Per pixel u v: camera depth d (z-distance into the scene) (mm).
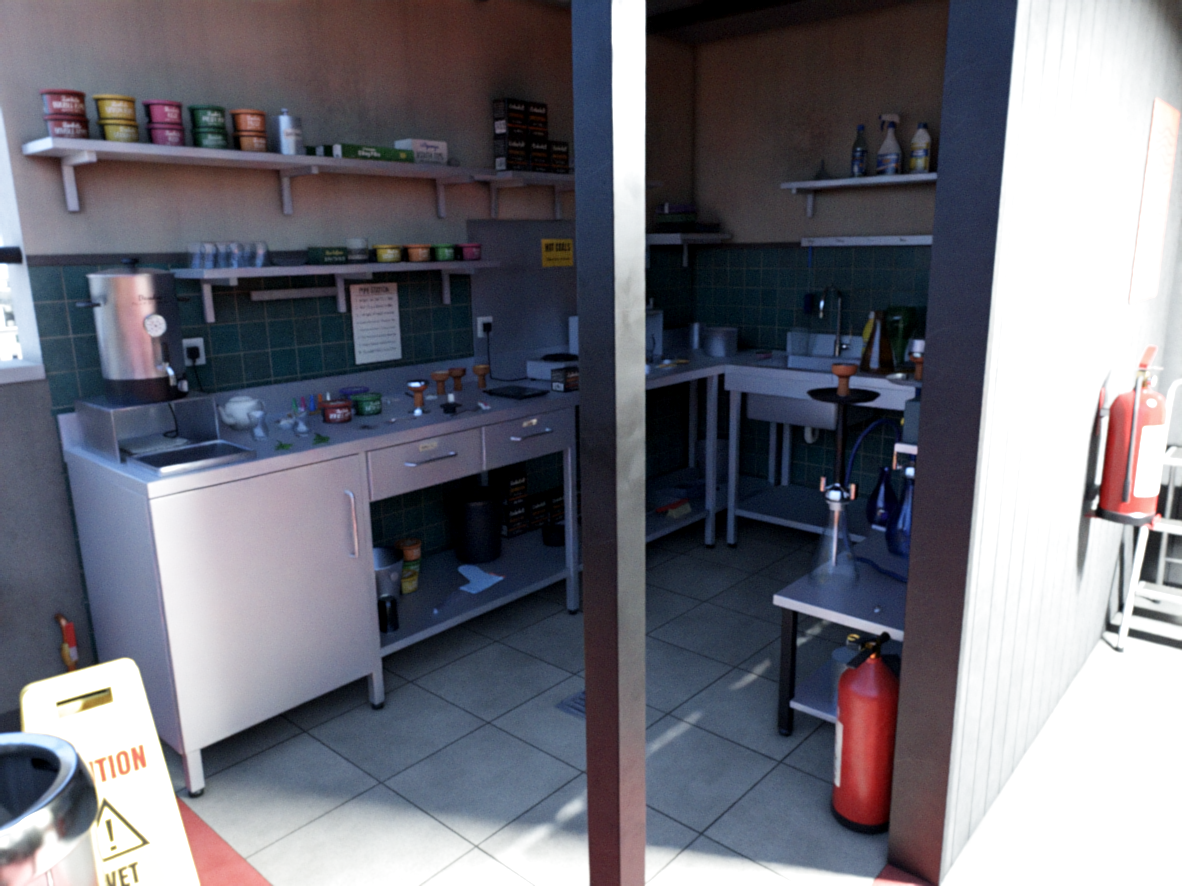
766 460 4617
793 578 3773
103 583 2451
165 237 2615
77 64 2377
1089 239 2185
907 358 3986
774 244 4351
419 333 3380
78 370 2485
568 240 3923
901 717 1943
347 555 2565
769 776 2378
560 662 3046
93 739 1745
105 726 1760
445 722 2675
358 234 3116
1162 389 3358
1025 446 1997
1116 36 2107
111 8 2421
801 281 4293
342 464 2508
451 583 3257
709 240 4486
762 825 2179
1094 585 2918
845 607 2391
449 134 3357
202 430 2535
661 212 4232
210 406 2470
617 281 995
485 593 3158
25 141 2311
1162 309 3182
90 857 1392
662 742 2549
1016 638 2191
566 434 3228
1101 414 2540
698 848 2101
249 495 2303
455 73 3339
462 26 3333
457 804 2280
